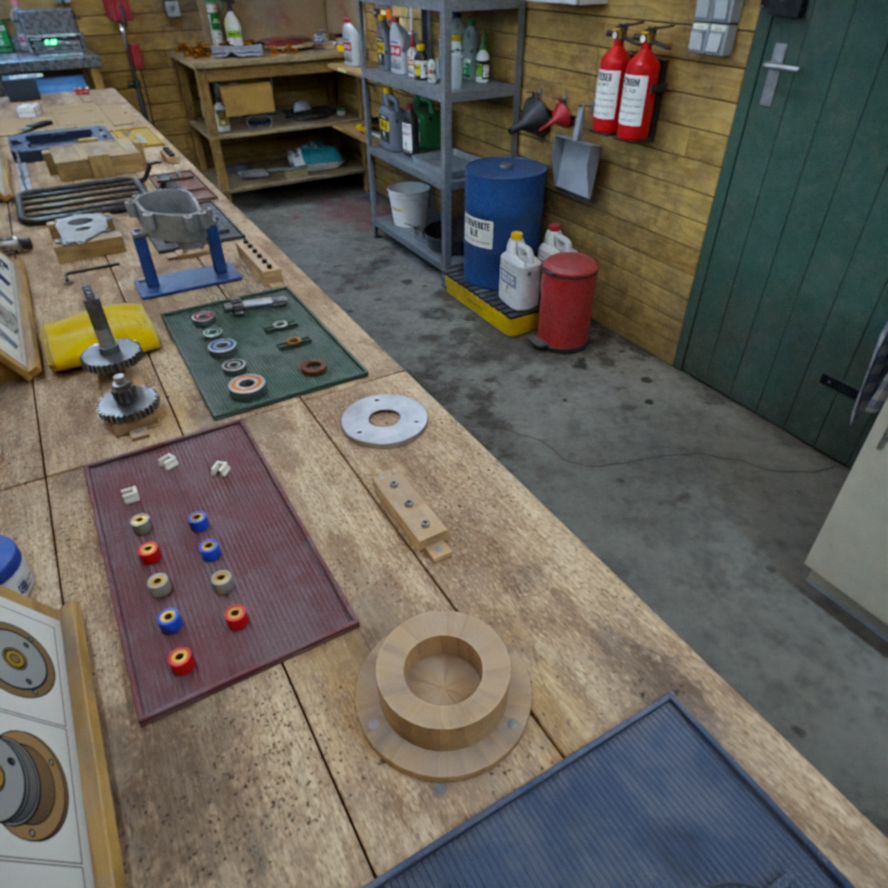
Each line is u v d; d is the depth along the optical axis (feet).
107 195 5.008
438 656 1.698
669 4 6.902
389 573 1.959
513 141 9.718
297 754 1.520
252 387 2.696
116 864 1.281
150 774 1.485
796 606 5.410
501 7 8.559
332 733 1.560
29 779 1.309
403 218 11.655
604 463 6.925
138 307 3.283
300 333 3.167
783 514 6.287
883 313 6.001
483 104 10.279
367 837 1.377
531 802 1.422
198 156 14.088
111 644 1.764
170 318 3.308
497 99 9.935
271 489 2.257
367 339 3.135
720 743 1.535
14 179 5.375
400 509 2.106
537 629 1.795
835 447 6.849
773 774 1.477
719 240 7.287
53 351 2.889
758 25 6.162
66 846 1.270
